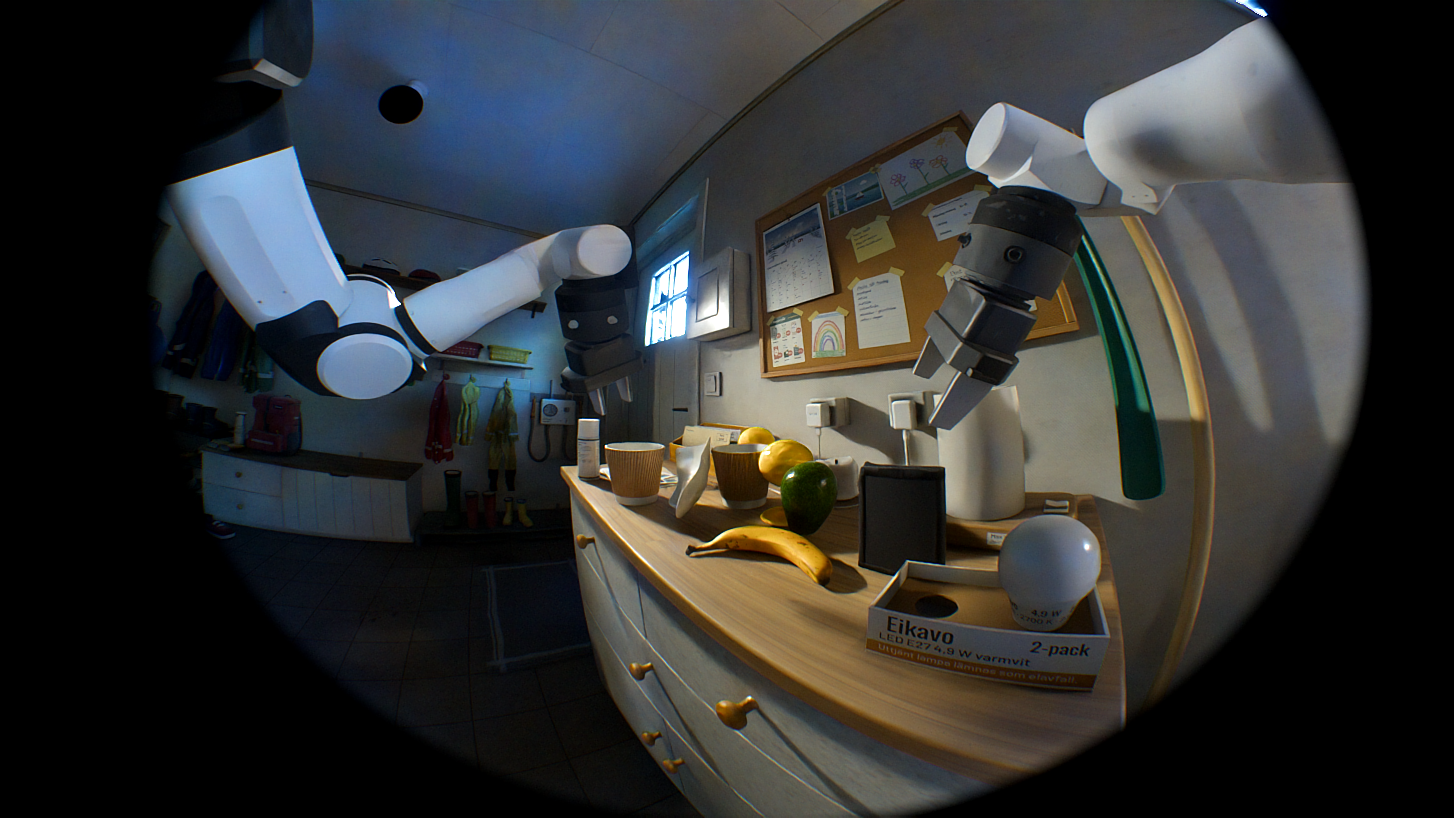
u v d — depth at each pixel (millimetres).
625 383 420
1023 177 166
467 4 491
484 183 1488
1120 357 251
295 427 630
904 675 82
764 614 160
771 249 839
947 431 297
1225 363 158
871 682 81
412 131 950
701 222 1225
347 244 1131
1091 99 301
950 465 282
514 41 710
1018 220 170
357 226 1187
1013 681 53
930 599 147
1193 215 201
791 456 384
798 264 750
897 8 664
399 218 1413
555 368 2004
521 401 1770
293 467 499
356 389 135
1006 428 258
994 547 201
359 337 131
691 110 1225
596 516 365
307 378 101
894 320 542
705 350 1009
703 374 987
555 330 2084
